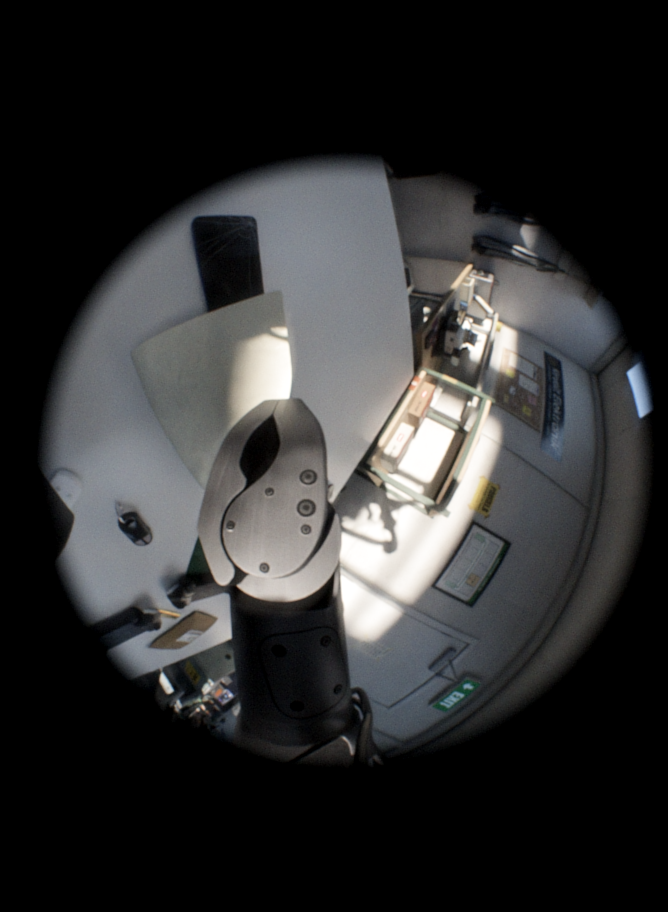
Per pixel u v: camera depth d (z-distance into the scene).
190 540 0.231
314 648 0.053
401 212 0.663
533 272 0.527
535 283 0.596
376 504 1.118
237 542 0.066
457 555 0.875
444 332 0.780
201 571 0.270
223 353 0.122
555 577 0.560
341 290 0.236
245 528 0.070
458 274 1.067
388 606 0.896
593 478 0.602
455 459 1.003
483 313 1.097
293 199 0.072
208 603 0.315
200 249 0.063
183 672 0.584
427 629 0.768
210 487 0.078
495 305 1.117
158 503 0.165
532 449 0.884
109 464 0.093
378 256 0.228
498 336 1.198
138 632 0.110
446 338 0.810
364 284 0.260
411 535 1.003
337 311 0.262
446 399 1.183
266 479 0.084
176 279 0.071
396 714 0.496
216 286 0.104
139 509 0.139
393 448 0.813
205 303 0.112
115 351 0.062
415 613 0.822
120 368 0.074
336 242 0.158
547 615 0.473
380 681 0.676
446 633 0.710
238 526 0.070
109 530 0.099
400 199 0.530
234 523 0.070
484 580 0.764
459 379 1.196
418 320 0.875
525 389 0.989
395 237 0.212
